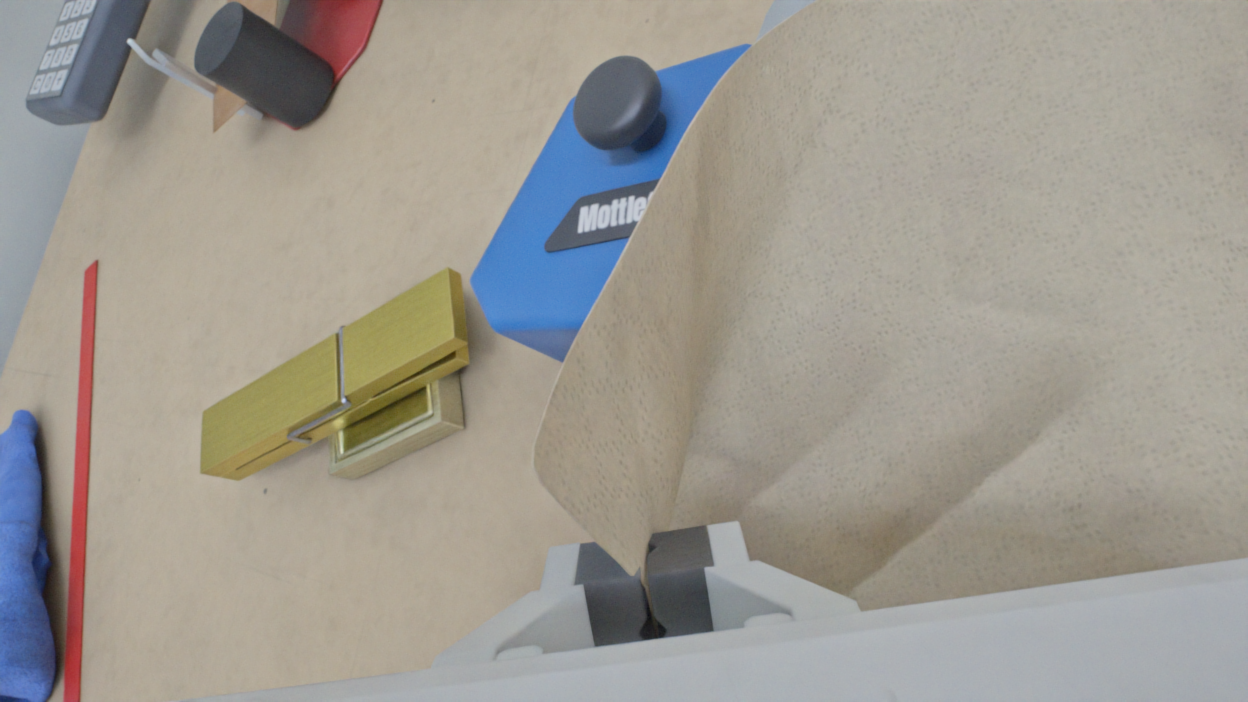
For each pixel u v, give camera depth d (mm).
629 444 136
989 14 189
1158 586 84
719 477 216
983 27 190
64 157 646
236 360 423
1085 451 167
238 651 361
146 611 407
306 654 337
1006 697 72
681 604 125
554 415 120
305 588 348
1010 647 79
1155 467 160
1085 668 74
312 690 91
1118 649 76
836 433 203
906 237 197
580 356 129
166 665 386
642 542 131
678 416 152
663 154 243
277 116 435
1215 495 156
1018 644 79
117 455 464
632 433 137
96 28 513
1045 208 182
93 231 564
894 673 78
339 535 345
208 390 430
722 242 188
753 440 214
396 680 90
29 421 518
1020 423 176
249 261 442
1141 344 168
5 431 544
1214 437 160
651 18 328
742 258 200
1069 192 180
